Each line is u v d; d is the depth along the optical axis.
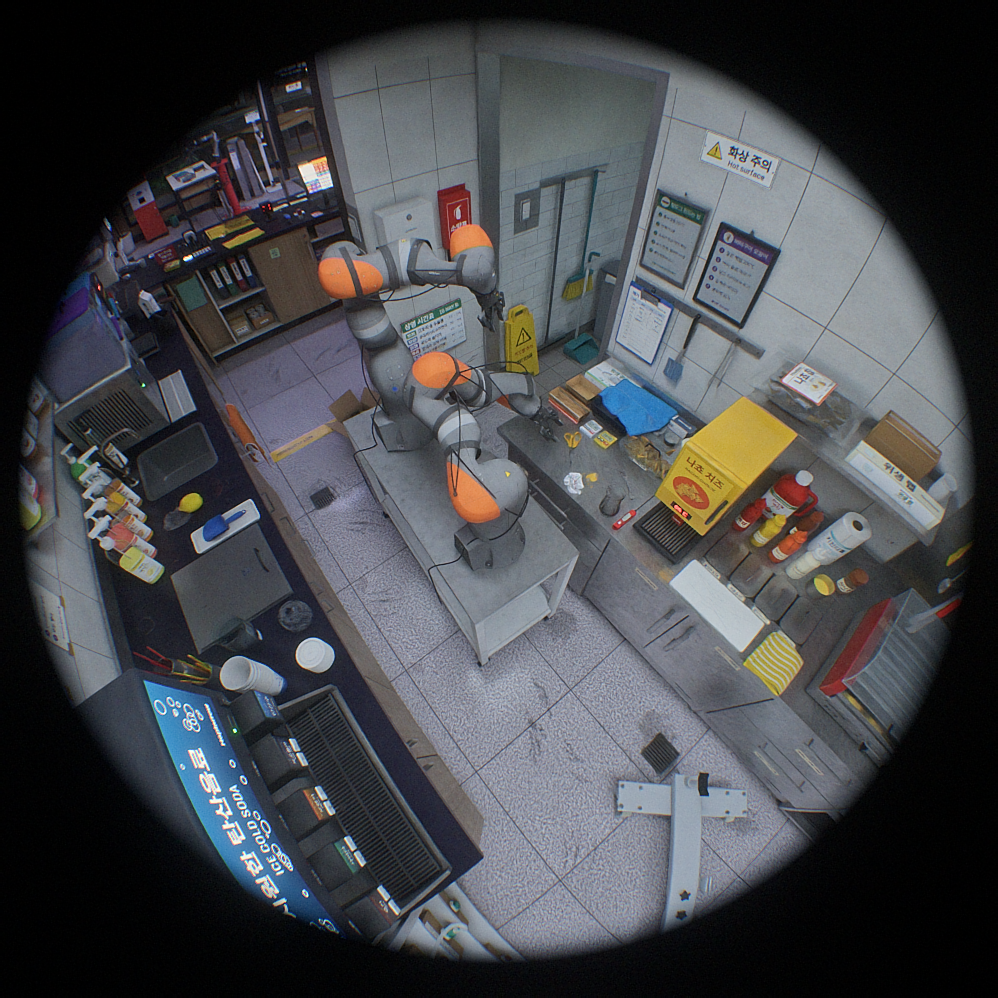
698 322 1.547
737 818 1.722
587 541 1.808
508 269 2.607
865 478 1.107
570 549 1.540
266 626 1.376
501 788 1.837
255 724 0.806
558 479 1.710
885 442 1.096
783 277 1.201
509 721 2.002
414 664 2.152
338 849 0.693
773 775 1.555
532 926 1.504
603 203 2.699
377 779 1.102
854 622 1.321
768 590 1.430
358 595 2.358
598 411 1.831
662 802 1.669
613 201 2.742
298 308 3.598
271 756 0.773
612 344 1.979
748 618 1.374
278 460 2.892
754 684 1.352
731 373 1.552
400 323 2.374
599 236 2.913
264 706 0.848
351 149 1.569
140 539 1.428
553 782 1.849
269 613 1.402
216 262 3.019
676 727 1.970
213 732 0.693
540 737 1.960
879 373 1.111
